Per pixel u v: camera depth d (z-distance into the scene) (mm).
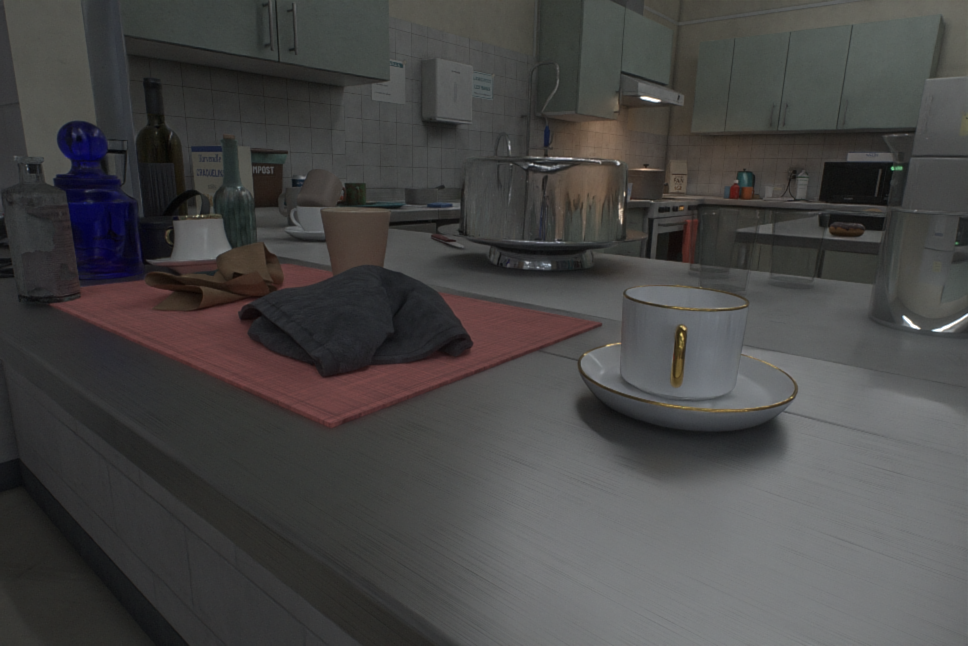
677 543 255
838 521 274
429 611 212
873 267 4088
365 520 266
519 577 231
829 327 639
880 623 212
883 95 4093
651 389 391
